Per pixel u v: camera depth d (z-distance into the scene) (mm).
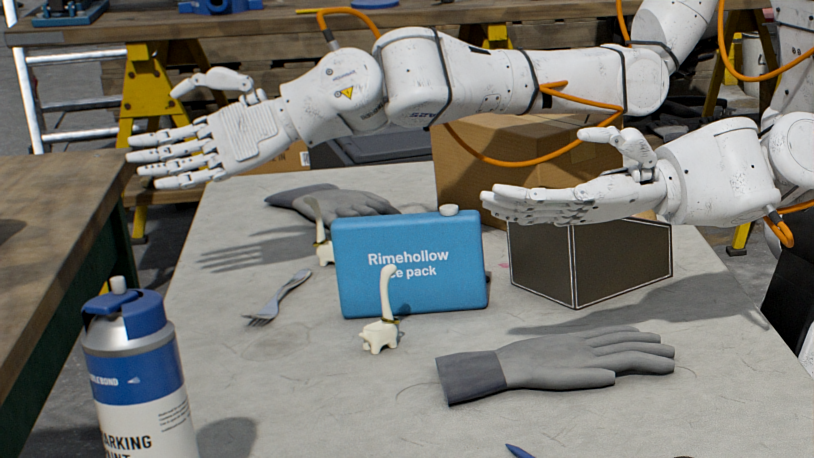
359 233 1469
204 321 1507
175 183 1464
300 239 1778
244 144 1478
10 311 1381
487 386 1305
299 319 1511
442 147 1842
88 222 1672
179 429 1015
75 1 3203
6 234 1620
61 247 1573
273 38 5160
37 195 1775
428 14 3364
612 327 1419
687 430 1246
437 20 3376
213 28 3233
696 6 1693
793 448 1211
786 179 1313
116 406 983
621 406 1295
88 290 1796
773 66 4421
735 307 1538
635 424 1258
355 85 1461
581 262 1515
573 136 1745
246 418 1275
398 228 1475
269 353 1421
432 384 1345
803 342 1687
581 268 1518
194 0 3302
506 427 1254
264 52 5170
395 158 2751
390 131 2922
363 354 1417
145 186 3556
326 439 1233
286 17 3272
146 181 3552
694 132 1285
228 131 1482
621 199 1216
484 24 3529
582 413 1281
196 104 5588
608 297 1562
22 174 1872
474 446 1218
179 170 1475
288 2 3483
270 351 1426
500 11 3412
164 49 3869
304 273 1635
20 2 8458
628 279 1579
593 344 1383
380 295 1501
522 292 1587
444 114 1521
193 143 1487
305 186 1956
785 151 1293
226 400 1312
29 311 1381
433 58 1499
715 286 1603
